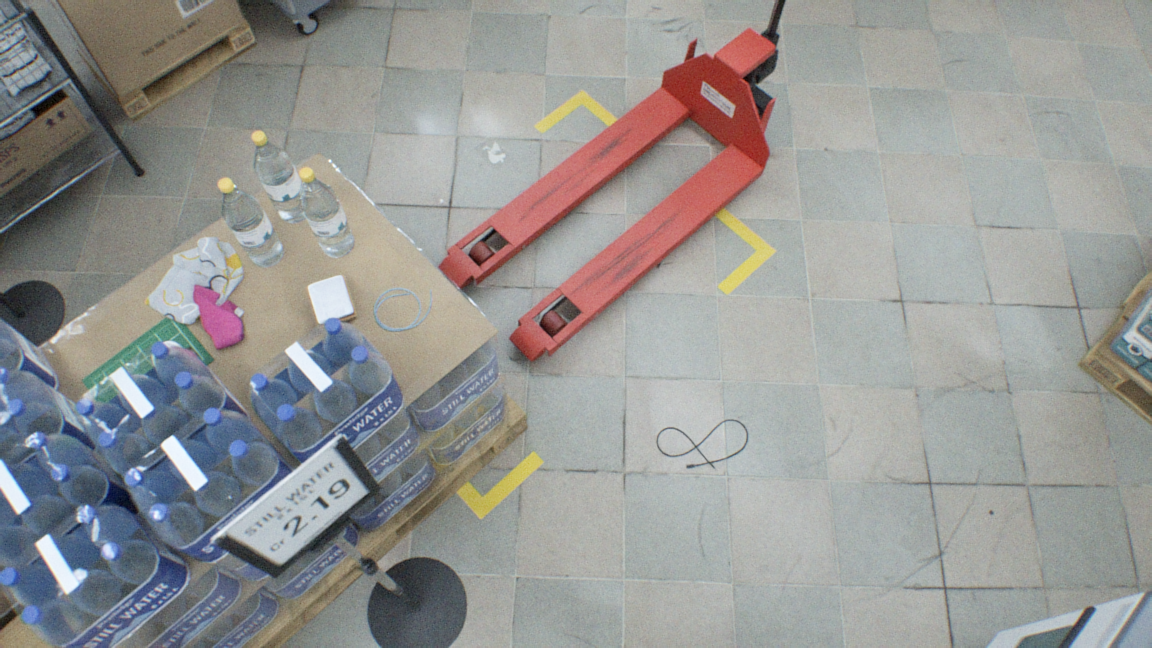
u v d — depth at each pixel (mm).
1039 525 2686
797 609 2561
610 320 2984
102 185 3196
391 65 3484
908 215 3207
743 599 2571
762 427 2818
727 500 2708
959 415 2851
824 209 3211
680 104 3316
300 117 3355
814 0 3701
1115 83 3541
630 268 2982
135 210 3148
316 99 3397
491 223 3054
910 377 2909
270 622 2362
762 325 2987
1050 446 2806
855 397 2872
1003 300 3051
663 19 3631
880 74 3518
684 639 2517
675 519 2675
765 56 2998
